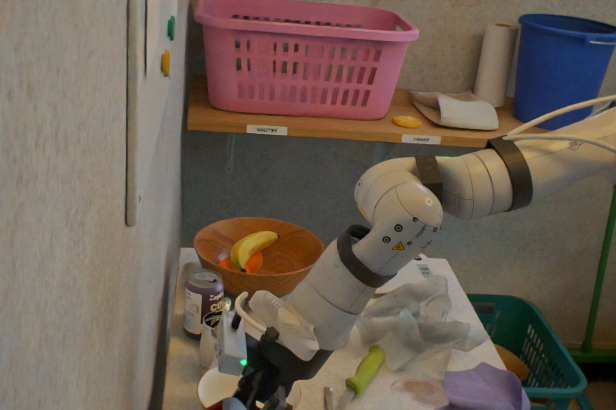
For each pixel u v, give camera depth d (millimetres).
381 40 1958
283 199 2529
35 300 345
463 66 2409
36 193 336
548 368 2469
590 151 853
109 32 544
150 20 730
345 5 2249
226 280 1443
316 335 843
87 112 464
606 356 2667
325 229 2584
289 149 2463
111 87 569
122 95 642
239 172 2478
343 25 2261
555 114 879
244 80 1982
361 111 2051
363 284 829
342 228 2589
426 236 803
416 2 2319
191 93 2156
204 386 1161
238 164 2468
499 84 2291
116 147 618
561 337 2841
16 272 307
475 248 2664
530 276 2728
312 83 2001
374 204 814
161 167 1229
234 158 2459
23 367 328
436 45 2376
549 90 2110
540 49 2087
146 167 798
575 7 2369
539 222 2647
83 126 452
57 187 382
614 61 2447
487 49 2269
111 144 586
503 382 1329
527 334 2640
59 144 382
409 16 2334
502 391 1316
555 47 2059
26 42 305
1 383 292
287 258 1613
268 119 2004
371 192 823
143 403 1083
